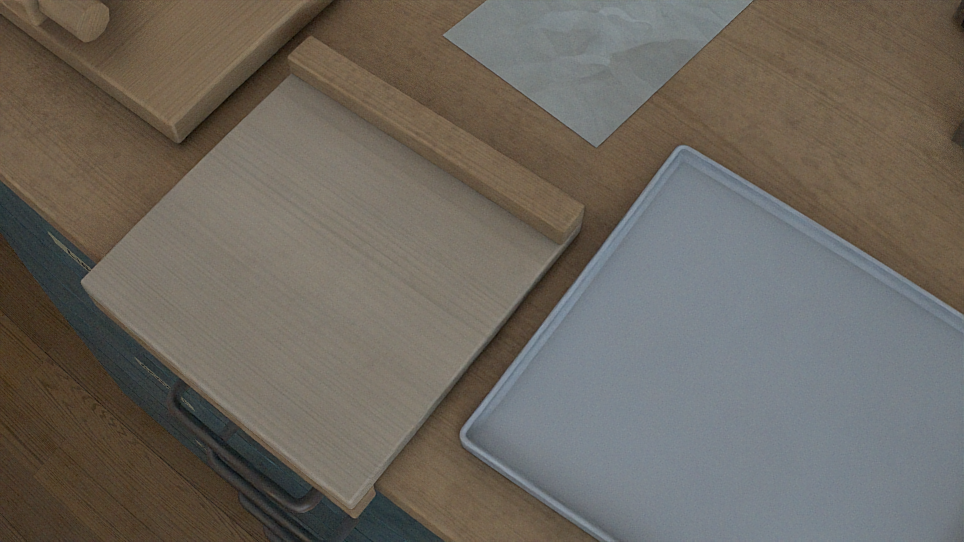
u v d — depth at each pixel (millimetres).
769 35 648
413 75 626
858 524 492
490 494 503
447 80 625
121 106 614
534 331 546
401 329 532
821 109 620
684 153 594
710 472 506
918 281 564
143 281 543
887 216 584
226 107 614
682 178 589
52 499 1213
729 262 563
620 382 528
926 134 614
